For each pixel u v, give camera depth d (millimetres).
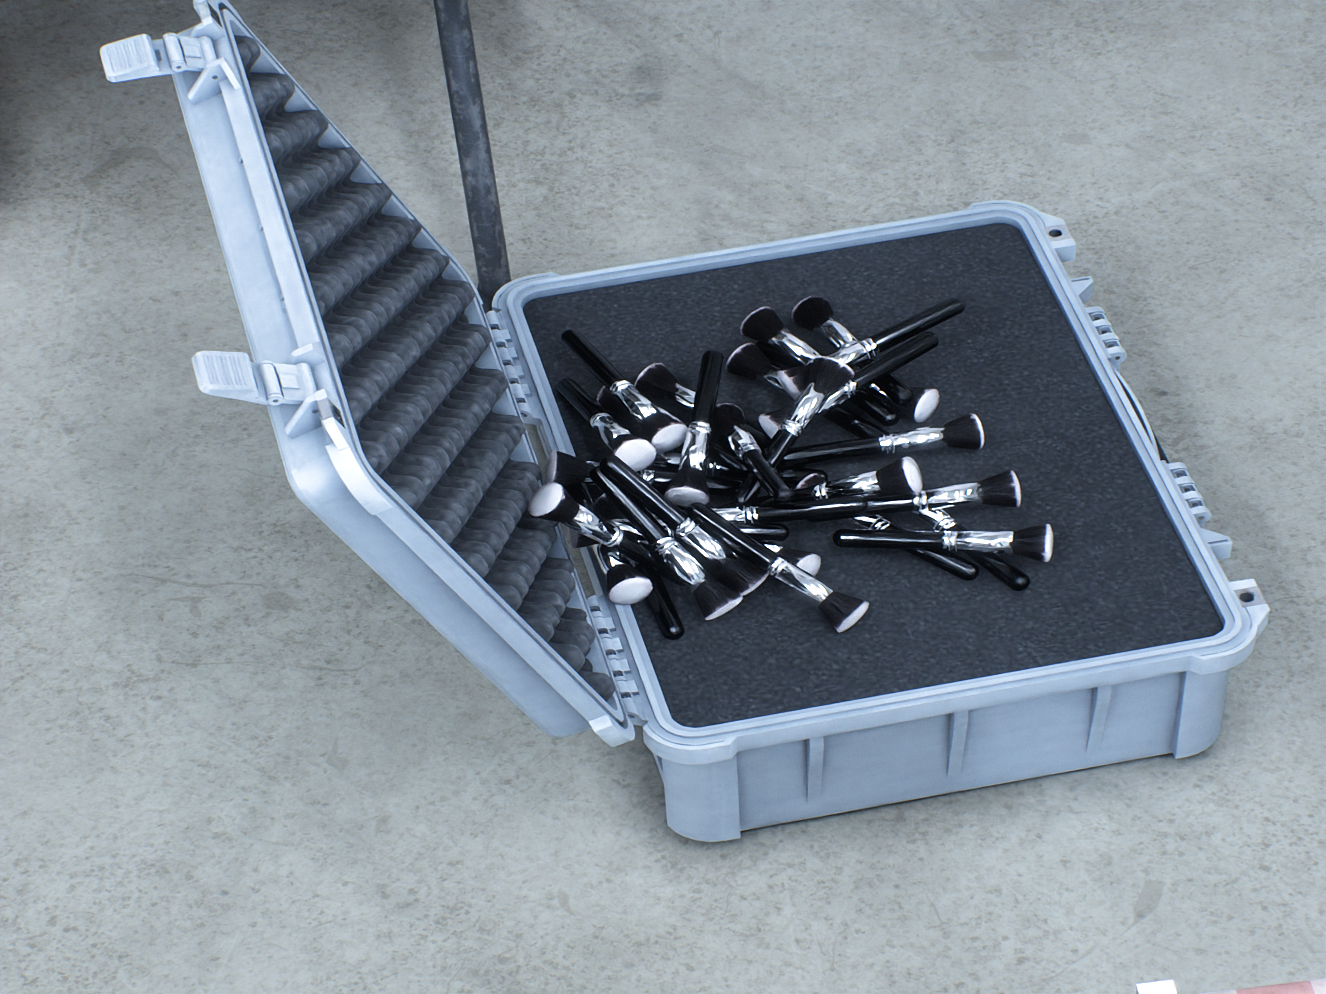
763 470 2580
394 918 2579
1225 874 2582
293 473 2206
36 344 2998
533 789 2656
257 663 2749
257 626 2775
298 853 2622
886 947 2547
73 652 2763
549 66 3223
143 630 2776
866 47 3227
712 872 2598
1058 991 2517
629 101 3187
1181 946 2540
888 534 2582
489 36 3255
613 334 2775
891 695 2508
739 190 3101
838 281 2807
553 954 2553
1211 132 3133
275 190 2360
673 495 2607
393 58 3238
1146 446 2661
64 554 2834
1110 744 2622
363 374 2326
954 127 3149
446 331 2678
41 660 2759
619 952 2552
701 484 2605
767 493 2654
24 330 3010
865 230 2833
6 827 2648
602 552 2581
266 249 2331
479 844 2623
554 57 3232
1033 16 3249
